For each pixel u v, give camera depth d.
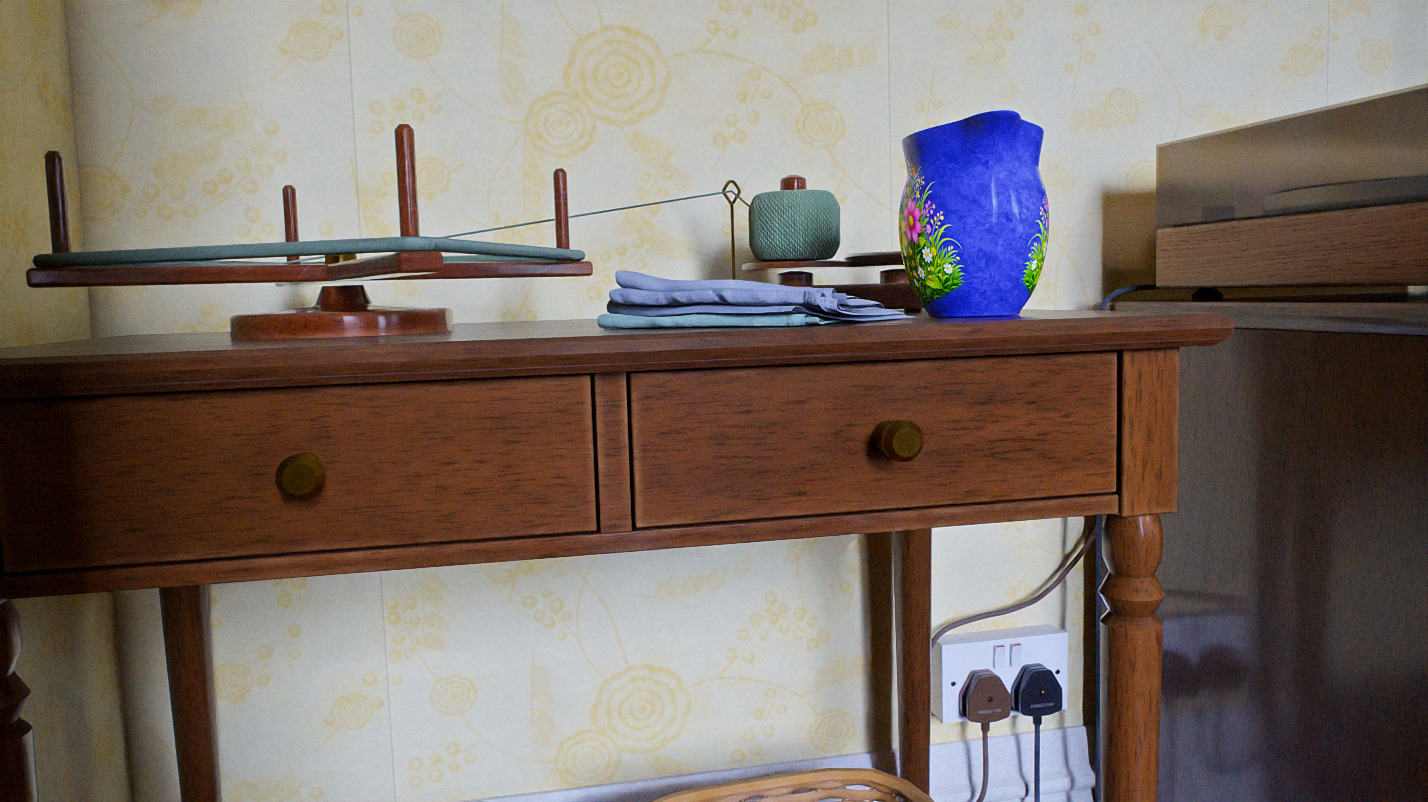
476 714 1.077
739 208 1.087
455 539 0.593
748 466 0.625
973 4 1.120
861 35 1.098
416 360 0.556
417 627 1.057
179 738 0.933
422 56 1.011
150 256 0.633
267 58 0.983
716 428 0.619
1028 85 1.140
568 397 0.599
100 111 0.958
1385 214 0.795
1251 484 0.927
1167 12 1.167
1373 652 0.803
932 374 0.643
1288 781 0.898
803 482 0.632
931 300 0.719
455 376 0.568
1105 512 0.677
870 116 1.107
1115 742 0.702
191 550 0.565
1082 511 0.674
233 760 1.031
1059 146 1.154
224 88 0.978
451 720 1.072
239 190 0.988
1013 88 1.137
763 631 1.132
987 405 0.653
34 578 0.551
